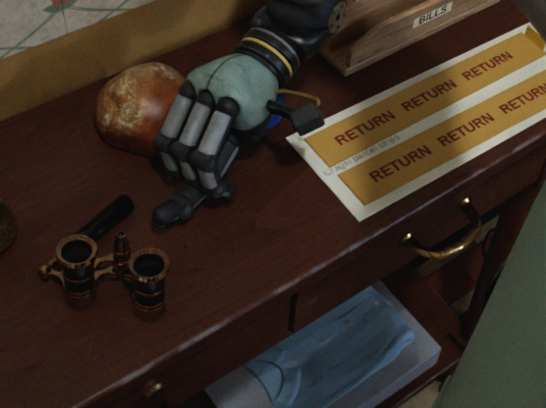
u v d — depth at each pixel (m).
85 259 0.712
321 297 0.900
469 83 0.996
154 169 0.858
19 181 0.826
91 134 0.878
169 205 0.780
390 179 0.884
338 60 0.982
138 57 0.971
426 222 0.955
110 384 0.699
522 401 0.117
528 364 0.122
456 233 1.866
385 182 0.881
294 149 0.899
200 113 0.776
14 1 0.812
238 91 0.773
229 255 0.801
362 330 1.384
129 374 0.708
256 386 1.306
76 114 0.893
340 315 1.398
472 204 1.010
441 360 1.433
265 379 1.313
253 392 1.299
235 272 0.789
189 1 0.968
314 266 0.805
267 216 0.837
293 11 0.838
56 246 0.782
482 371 0.126
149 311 0.732
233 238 0.814
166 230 0.810
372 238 0.839
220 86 0.775
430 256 0.929
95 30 0.904
